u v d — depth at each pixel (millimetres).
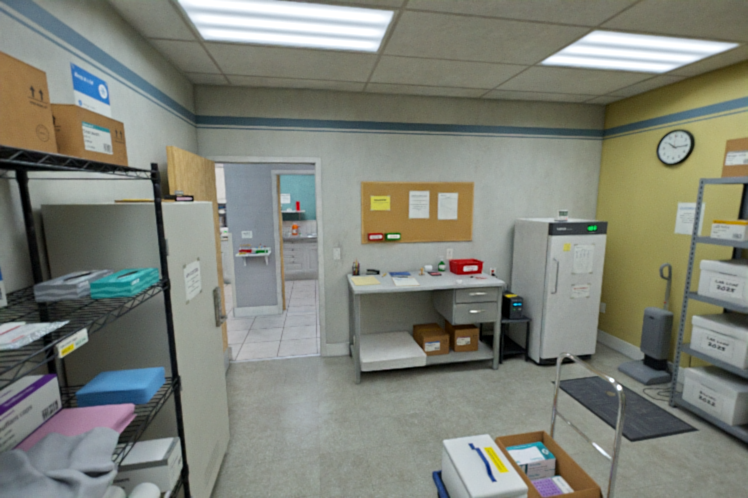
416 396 2909
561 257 3219
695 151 2933
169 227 1420
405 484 2019
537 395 2916
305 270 6963
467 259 3687
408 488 1991
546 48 2354
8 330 783
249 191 4646
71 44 1498
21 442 1005
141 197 2068
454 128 3534
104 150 1056
